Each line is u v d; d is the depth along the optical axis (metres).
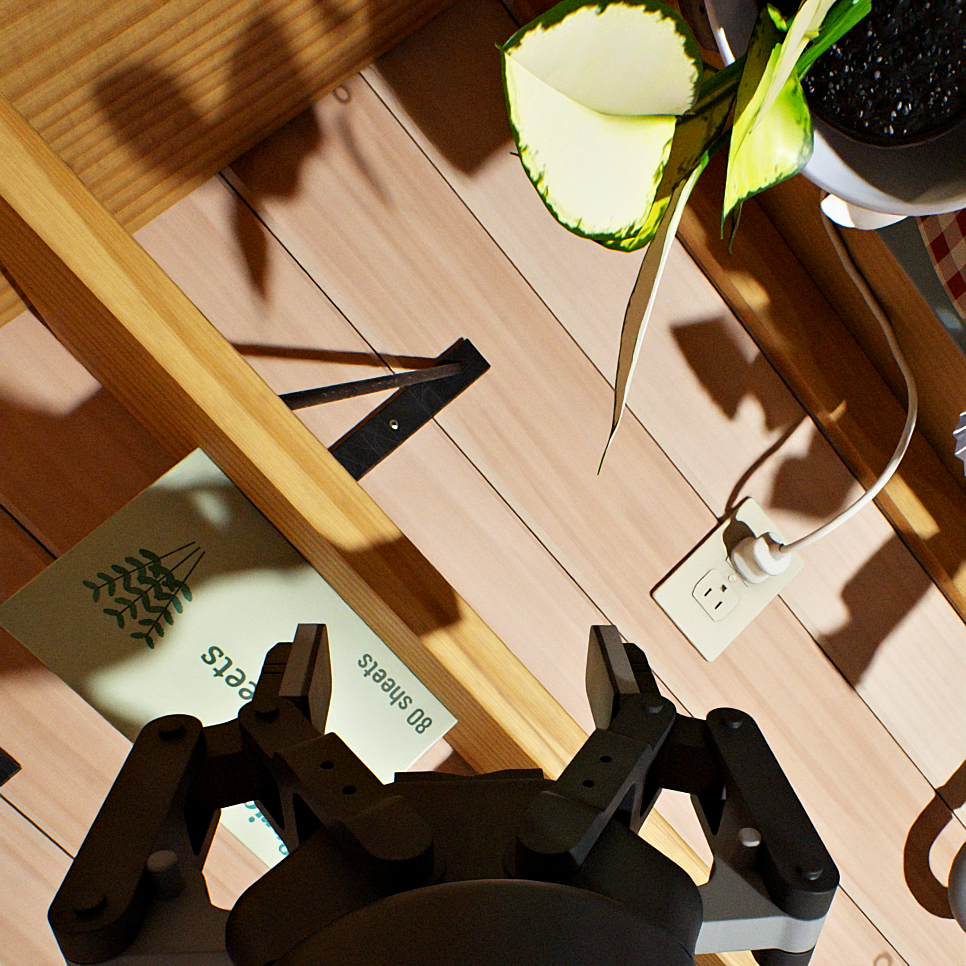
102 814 0.151
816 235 0.602
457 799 0.164
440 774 0.171
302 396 0.362
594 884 0.149
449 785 0.167
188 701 0.364
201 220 0.519
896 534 0.681
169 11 0.392
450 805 0.162
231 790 0.180
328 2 0.468
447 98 0.565
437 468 0.565
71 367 0.498
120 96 0.411
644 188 0.216
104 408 0.504
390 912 0.108
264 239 0.530
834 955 0.666
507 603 0.581
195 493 0.361
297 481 0.292
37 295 0.395
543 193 0.186
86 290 0.274
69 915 0.132
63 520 0.498
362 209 0.549
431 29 0.561
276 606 0.374
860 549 0.669
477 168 0.572
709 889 0.159
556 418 0.591
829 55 0.268
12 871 0.492
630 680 0.206
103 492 0.504
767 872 0.159
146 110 0.431
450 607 0.308
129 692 0.356
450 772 0.570
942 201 0.276
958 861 0.638
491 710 0.314
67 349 0.498
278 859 0.380
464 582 0.572
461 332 0.569
